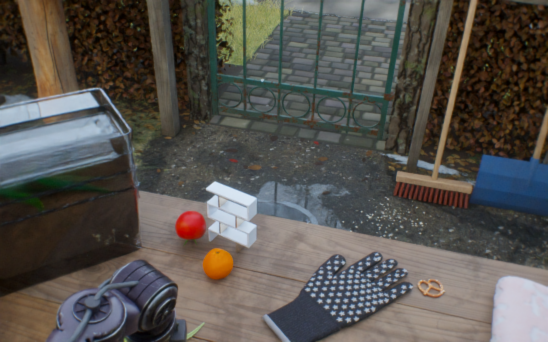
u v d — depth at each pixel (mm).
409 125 2741
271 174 2637
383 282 980
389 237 2256
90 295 557
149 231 1101
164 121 2885
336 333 893
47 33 2411
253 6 4907
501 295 923
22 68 3660
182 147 2835
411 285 976
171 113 2842
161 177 2590
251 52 4020
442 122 3151
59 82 2549
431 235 2275
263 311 928
